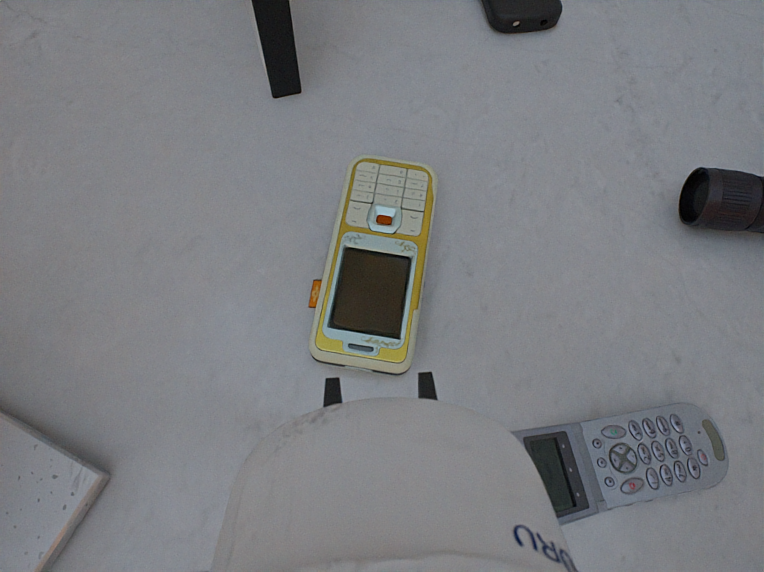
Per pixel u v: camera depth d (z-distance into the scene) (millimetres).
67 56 299
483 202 272
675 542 215
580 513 195
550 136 290
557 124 293
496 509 99
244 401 230
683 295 257
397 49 310
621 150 288
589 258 262
